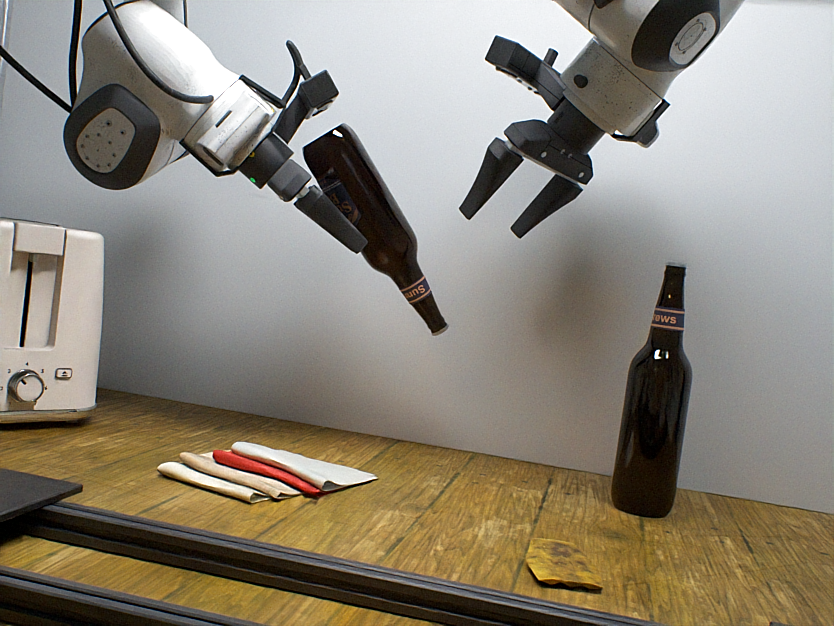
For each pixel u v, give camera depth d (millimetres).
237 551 538
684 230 969
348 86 1044
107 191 1113
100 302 895
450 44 1017
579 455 999
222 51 1076
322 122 1052
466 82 1015
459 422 1026
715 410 967
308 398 1064
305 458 847
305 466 786
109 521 556
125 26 817
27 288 873
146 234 1104
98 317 893
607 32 727
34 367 843
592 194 988
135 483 718
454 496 811
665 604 597
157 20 829
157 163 889
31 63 1131
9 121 1140
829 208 937
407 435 1040
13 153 1140
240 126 801
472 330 1021
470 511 767
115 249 1113
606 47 801
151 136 848
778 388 952
